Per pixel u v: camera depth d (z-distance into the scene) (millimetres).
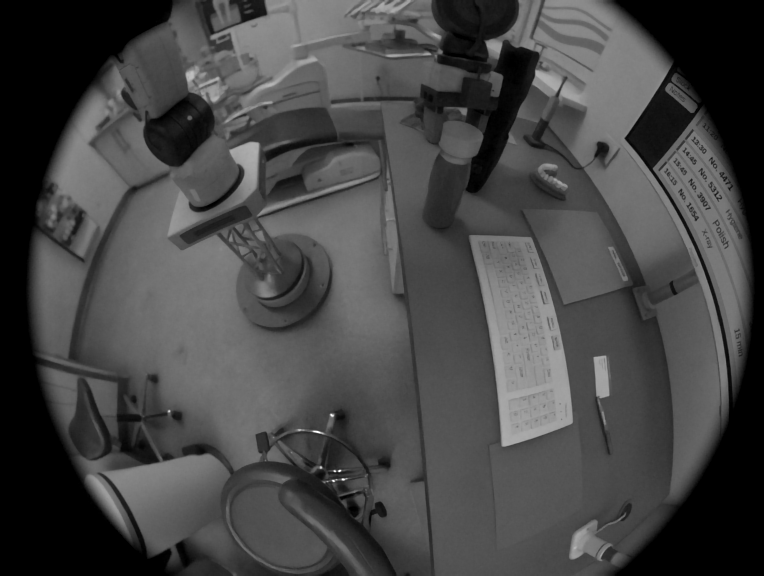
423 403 317
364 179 1470
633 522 167
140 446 689
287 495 230
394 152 531
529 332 347
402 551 669
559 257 419
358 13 589
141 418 697
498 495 252
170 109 283
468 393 323
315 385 999
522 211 465
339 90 1790
